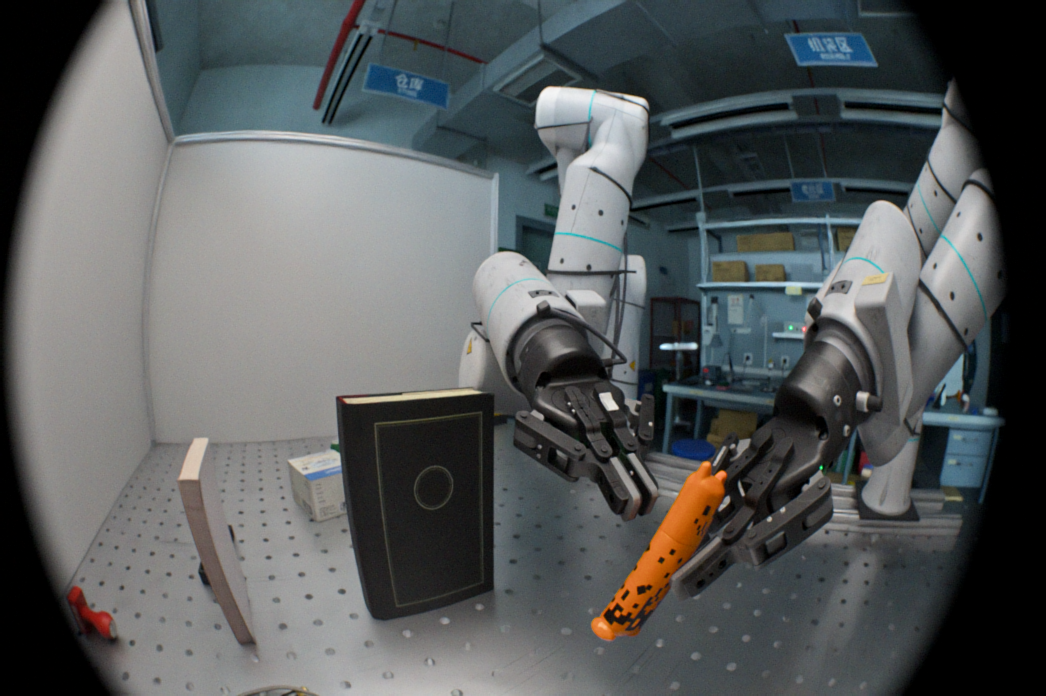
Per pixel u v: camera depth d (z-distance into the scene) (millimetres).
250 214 782
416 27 2055
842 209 3461
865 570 186
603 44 1446
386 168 1058
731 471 190
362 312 1045
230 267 757
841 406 132
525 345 337
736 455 216
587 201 463
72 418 131
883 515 228
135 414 443
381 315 1086
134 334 468
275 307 863
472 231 1289
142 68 173
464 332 1287
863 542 244
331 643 259
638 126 448
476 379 452
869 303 117
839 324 156
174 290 626
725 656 216
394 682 230
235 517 438
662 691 202
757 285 2135
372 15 1286
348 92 2490
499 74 1847
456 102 2269
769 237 2367
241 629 196
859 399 125
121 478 292
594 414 272
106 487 211
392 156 1067
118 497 254
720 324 2626
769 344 2246
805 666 127
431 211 1178
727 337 2574
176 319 638
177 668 86
